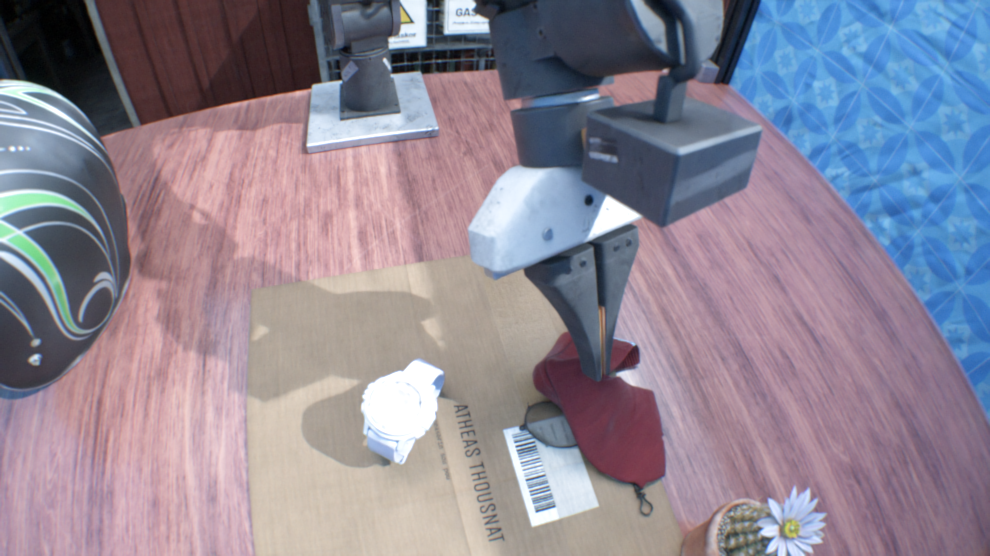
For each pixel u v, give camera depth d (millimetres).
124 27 1310
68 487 237
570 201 218
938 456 296
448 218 455
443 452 303
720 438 322
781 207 520
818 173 592
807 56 552
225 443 291
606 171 168
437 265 411
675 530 271
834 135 544
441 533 266
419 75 623
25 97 213
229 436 295
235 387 321
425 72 1958
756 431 325
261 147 518
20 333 226
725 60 700
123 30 1318
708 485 297
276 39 1625
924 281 425
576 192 219
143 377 313
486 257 216
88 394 293
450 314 378
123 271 351
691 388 351
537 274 238
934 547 234
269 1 1484
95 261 292
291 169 492
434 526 269
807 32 535
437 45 1453
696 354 372
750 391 350
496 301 390
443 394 332
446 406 326
